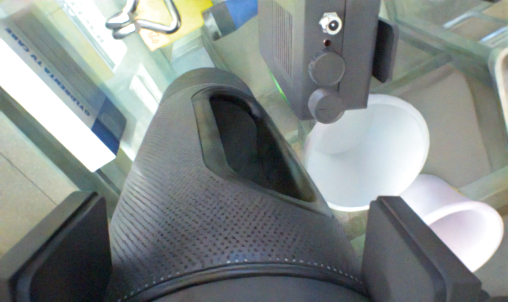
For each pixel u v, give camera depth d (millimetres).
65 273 78
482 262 323
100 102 246
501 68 299
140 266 99
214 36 473
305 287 89
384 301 91
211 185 120
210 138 151
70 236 80
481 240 327
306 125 261
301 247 101
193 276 90
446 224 358
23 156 1250
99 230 96
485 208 290
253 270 90
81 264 86
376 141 299
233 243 97
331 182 285
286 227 106
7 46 187
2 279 62
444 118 539
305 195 151
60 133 214
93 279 93
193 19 573
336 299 90
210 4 566
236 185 120
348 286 98
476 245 330
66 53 239
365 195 277
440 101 571
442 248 75
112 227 133
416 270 74
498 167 437
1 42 186
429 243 77
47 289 71
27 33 210
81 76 241
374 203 99
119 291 96
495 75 278
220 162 134
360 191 280
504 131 323
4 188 1298
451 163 473
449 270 68
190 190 119
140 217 118
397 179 272
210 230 102
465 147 482
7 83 196
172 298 86
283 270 92
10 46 189
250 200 114
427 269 71
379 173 285
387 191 272
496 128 482
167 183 128
